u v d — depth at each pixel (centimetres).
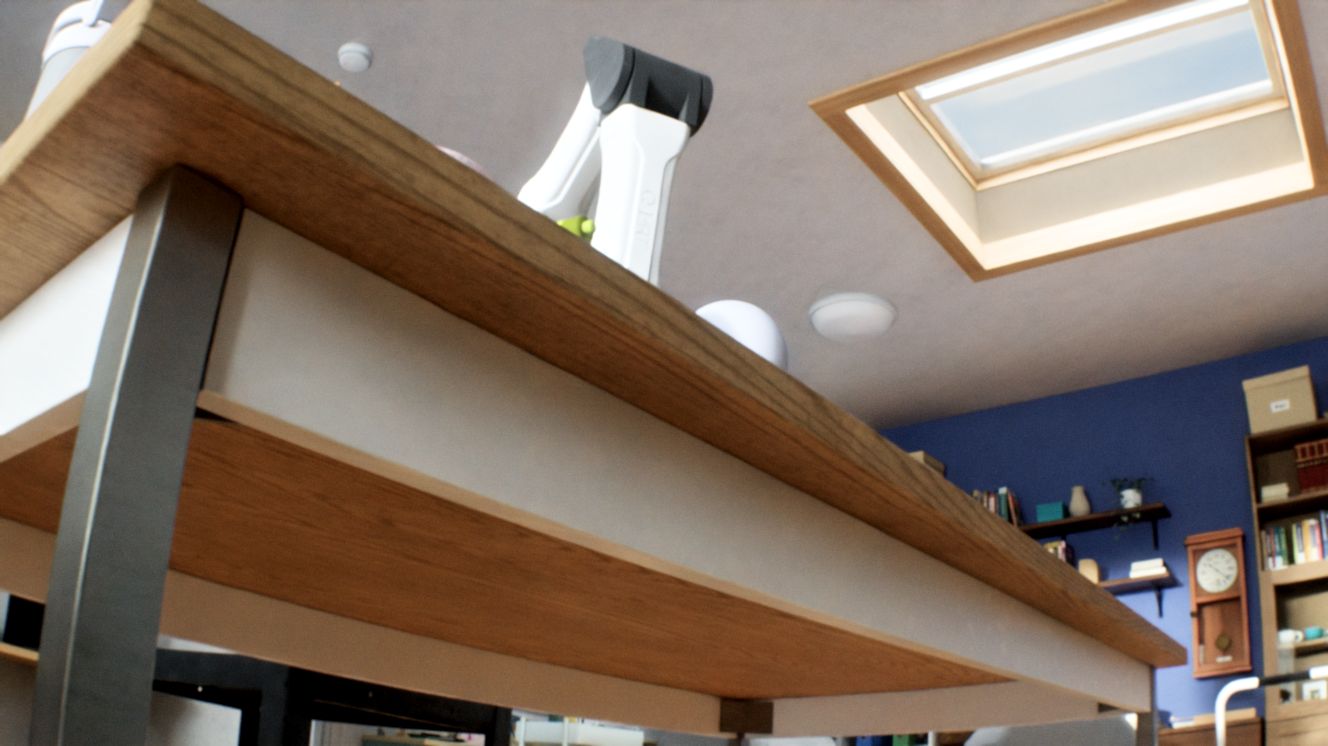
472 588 97.3
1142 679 133.8
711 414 51.8
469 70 309.6
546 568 86.7
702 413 51.7
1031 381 503.0
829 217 377.6
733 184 361.9
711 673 147.4
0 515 88.6
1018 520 494.7
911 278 415.5
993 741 213.2
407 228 36.5
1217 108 349.5
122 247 35.2
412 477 40.1
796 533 61.2
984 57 284.5
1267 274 383.5
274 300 35.7
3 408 40.1
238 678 143.1
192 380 31.8
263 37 294.0
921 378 507.8
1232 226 354.0
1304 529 390.3
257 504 74.2
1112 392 496.8
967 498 70.8
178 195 32.4
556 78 312.1
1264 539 402.0
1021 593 89.5
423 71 310.4
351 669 119.8
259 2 278.9
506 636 124.6
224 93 29.3
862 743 488.1
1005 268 398.1
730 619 104.9
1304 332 428.0
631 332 43.7
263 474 66.6
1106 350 464.0
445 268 39.2
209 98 29.4
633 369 47.2
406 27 290.9
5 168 33.5
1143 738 135.7
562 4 280.5
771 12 278.7
